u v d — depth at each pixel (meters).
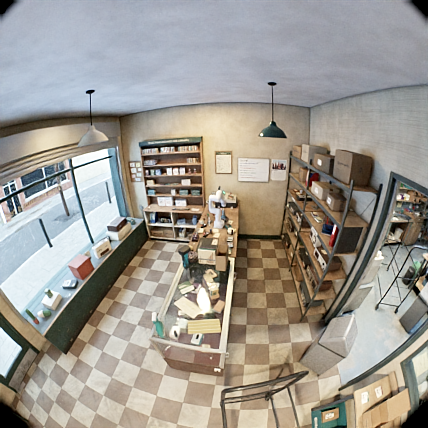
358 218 1.469
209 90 2.044
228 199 3.266
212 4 0.389
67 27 0.268
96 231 4.425
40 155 1.544
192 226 3.762
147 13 0.397
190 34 0.650
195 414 0.944
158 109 3.162
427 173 0.554
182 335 1.544
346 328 1.053
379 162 1.140
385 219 1.115
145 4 0.329
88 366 1.244
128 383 1.198
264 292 2.588
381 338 1.245
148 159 3.622
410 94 0.517
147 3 0.326
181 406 1.030
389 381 0.339
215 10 0.435
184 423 0.824
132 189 3.990
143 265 3.245
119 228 3.093
